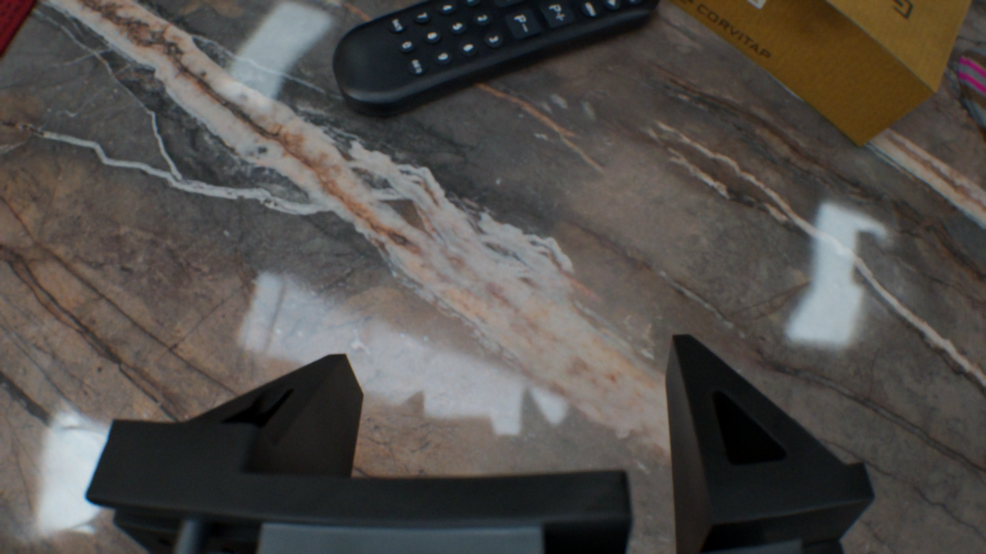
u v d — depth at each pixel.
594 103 0.315
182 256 0.286
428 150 0.304
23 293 0.276
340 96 0.307
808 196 0.312
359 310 0.286
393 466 0.272
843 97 0.299
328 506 0.079
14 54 0.305
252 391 0.118
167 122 0.300
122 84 0.303
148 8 0.314
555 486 0.078
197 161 0.296
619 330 0.291
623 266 0.298
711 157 0.313
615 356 0.288
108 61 0.306
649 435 0.282
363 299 0.287
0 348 0.268
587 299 0.293
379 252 0.292
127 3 0.315
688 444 0.115
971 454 0.288
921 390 0.294
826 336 0.297
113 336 0.275
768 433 0.107
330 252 0.291
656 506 0.275
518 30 0.296
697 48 0.327
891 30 0.253
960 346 0.301
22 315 0.273
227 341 0.279
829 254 0.306
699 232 0.304
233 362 0.277
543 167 0.305
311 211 0.294
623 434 0.281
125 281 0.281
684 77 0.322
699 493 0.106
